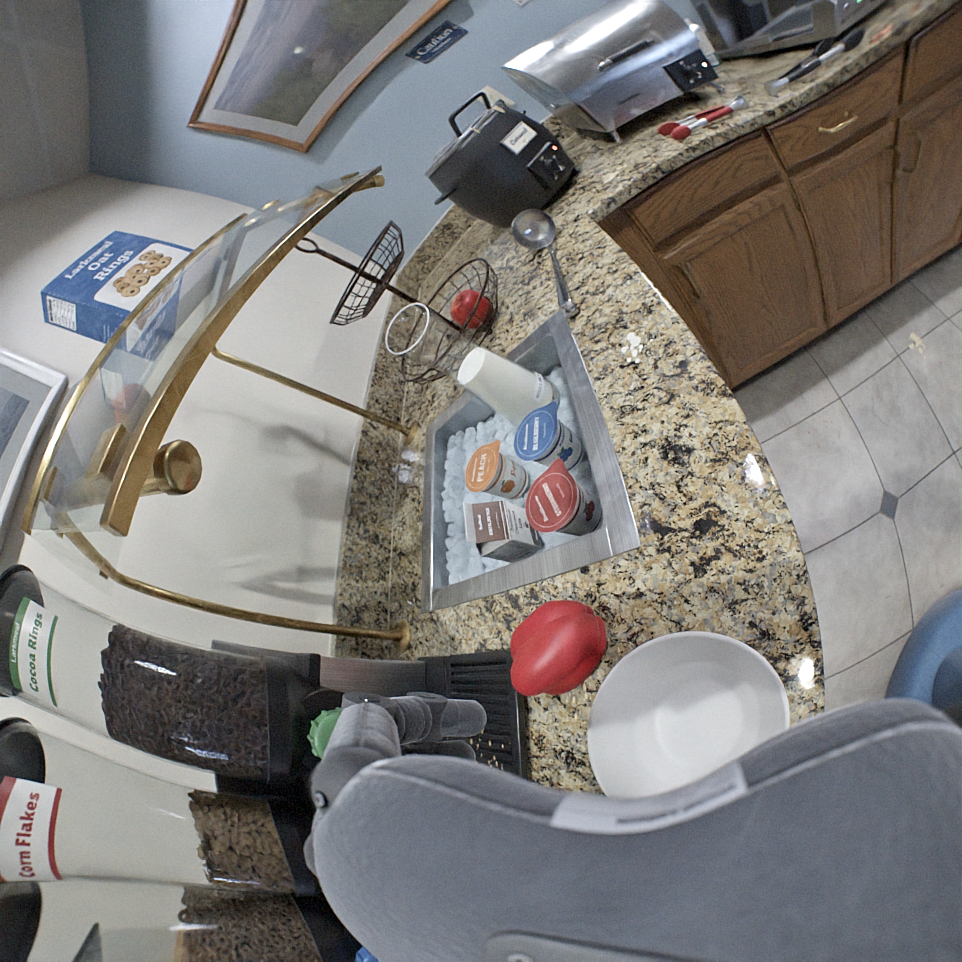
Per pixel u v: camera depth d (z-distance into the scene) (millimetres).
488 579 422
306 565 566
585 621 253
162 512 413
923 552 296
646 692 215
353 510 647
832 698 449
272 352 677
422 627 509
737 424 235
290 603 518
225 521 491
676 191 415
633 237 545
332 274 923
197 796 137
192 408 505
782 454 822
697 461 259
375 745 54
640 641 254
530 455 399
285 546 553
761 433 895
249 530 517
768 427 877
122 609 305
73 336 280
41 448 217
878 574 452
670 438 286
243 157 559
